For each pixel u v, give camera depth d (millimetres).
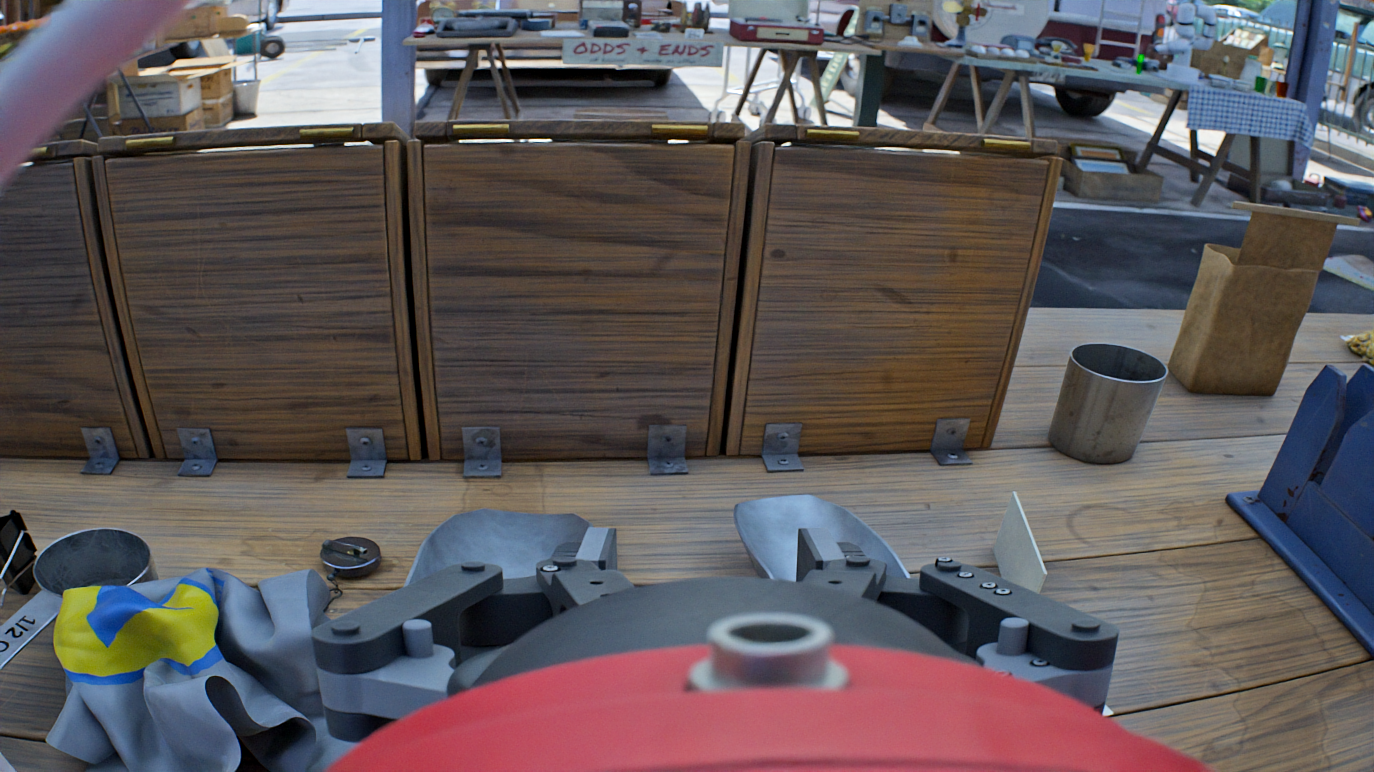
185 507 553
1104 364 691
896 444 666
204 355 564
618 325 590
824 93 6299
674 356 607
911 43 4136
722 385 622
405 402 600
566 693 71
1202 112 4301
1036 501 617
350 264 546
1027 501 616
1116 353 684
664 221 557
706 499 605
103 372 559
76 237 509
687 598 119
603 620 117
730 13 4175
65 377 557
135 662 365
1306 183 5261
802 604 117
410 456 623
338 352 575
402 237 542
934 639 124
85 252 515
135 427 584
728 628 70
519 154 524
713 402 629
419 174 522
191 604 382
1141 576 540
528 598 206
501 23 3892
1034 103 7595
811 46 3968
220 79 5228
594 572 192
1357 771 374
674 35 4097
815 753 51
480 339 583
